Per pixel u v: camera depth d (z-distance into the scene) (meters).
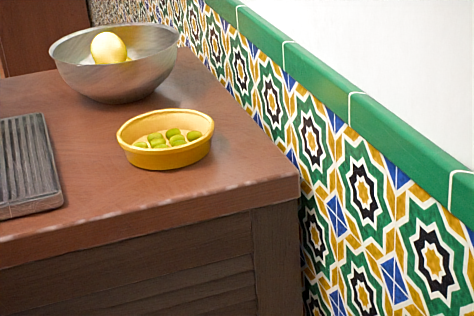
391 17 0.713
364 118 0.779
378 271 0.851
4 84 1.375
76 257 0.946
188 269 1.024
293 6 0.959
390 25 0.719
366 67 0.790
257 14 1.092
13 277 0.930
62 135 1.149
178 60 1.420
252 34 1.095
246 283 1.056
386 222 0.801
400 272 0.794
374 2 0.741
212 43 1.372
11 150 1.058
